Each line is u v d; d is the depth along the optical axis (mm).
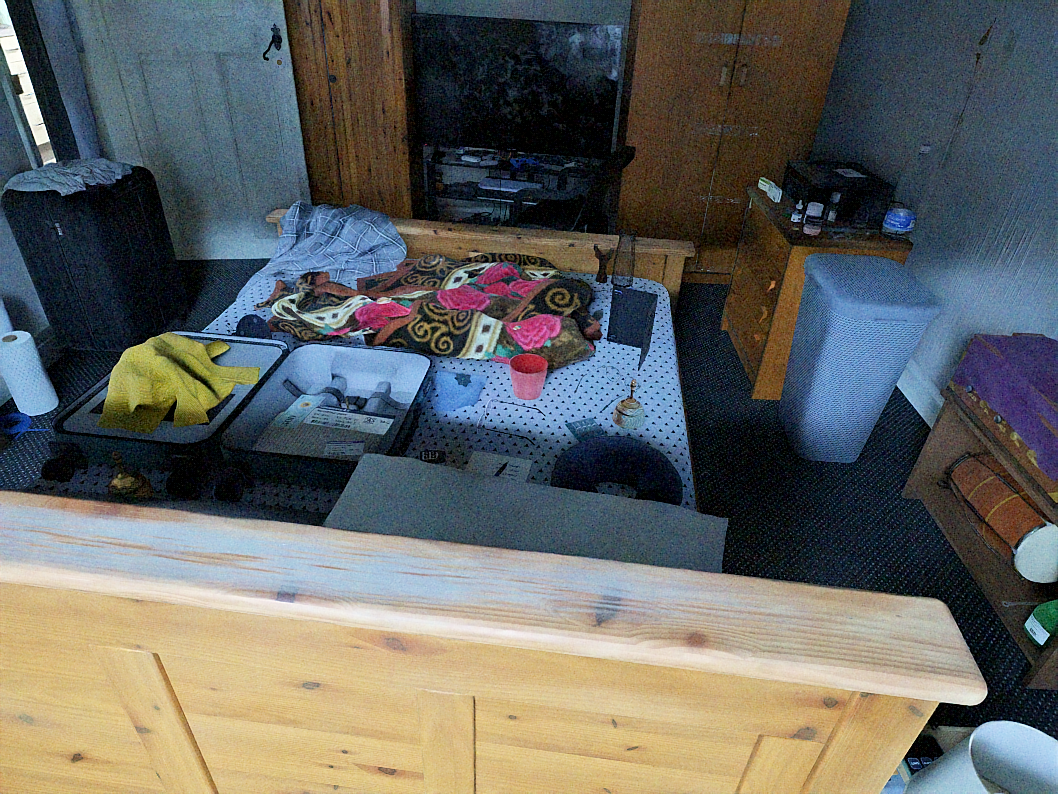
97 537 661
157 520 684
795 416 2447
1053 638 1667
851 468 2405
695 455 2432
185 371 1634
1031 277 2164
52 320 2634
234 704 755
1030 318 2160
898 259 2411
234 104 3312
